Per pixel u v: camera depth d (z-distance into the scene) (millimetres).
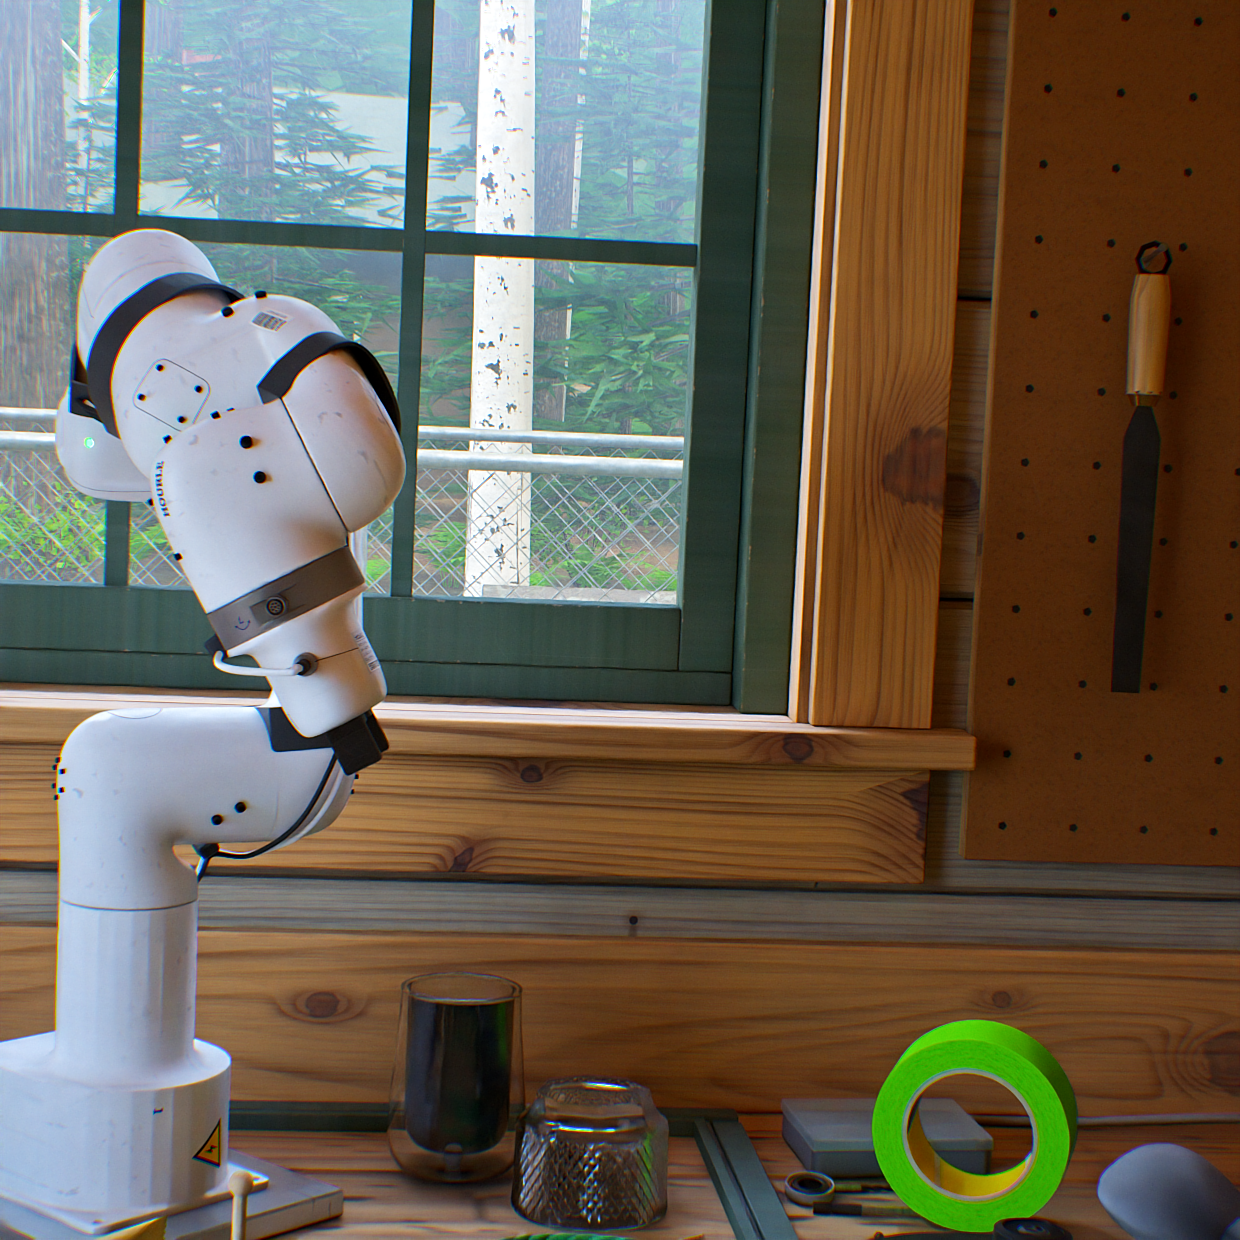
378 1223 1461
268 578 1187
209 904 1704
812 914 1747
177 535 1195
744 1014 1707
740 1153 1591
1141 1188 1391
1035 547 1713
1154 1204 1379
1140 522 1694
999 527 1709
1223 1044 1744
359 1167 1562
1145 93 1688
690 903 1737
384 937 1679
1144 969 1733
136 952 1406
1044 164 1686
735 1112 1680
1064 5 1677
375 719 1250
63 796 1410
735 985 1705
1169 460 1716
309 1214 1448
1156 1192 1381
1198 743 1739
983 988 1723
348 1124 1635
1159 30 1685
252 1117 1628
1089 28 1680
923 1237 1367
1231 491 1723
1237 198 1702
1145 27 1684
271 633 1190
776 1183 1569
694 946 1700
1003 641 1717
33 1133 1408
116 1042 1409
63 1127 1396
